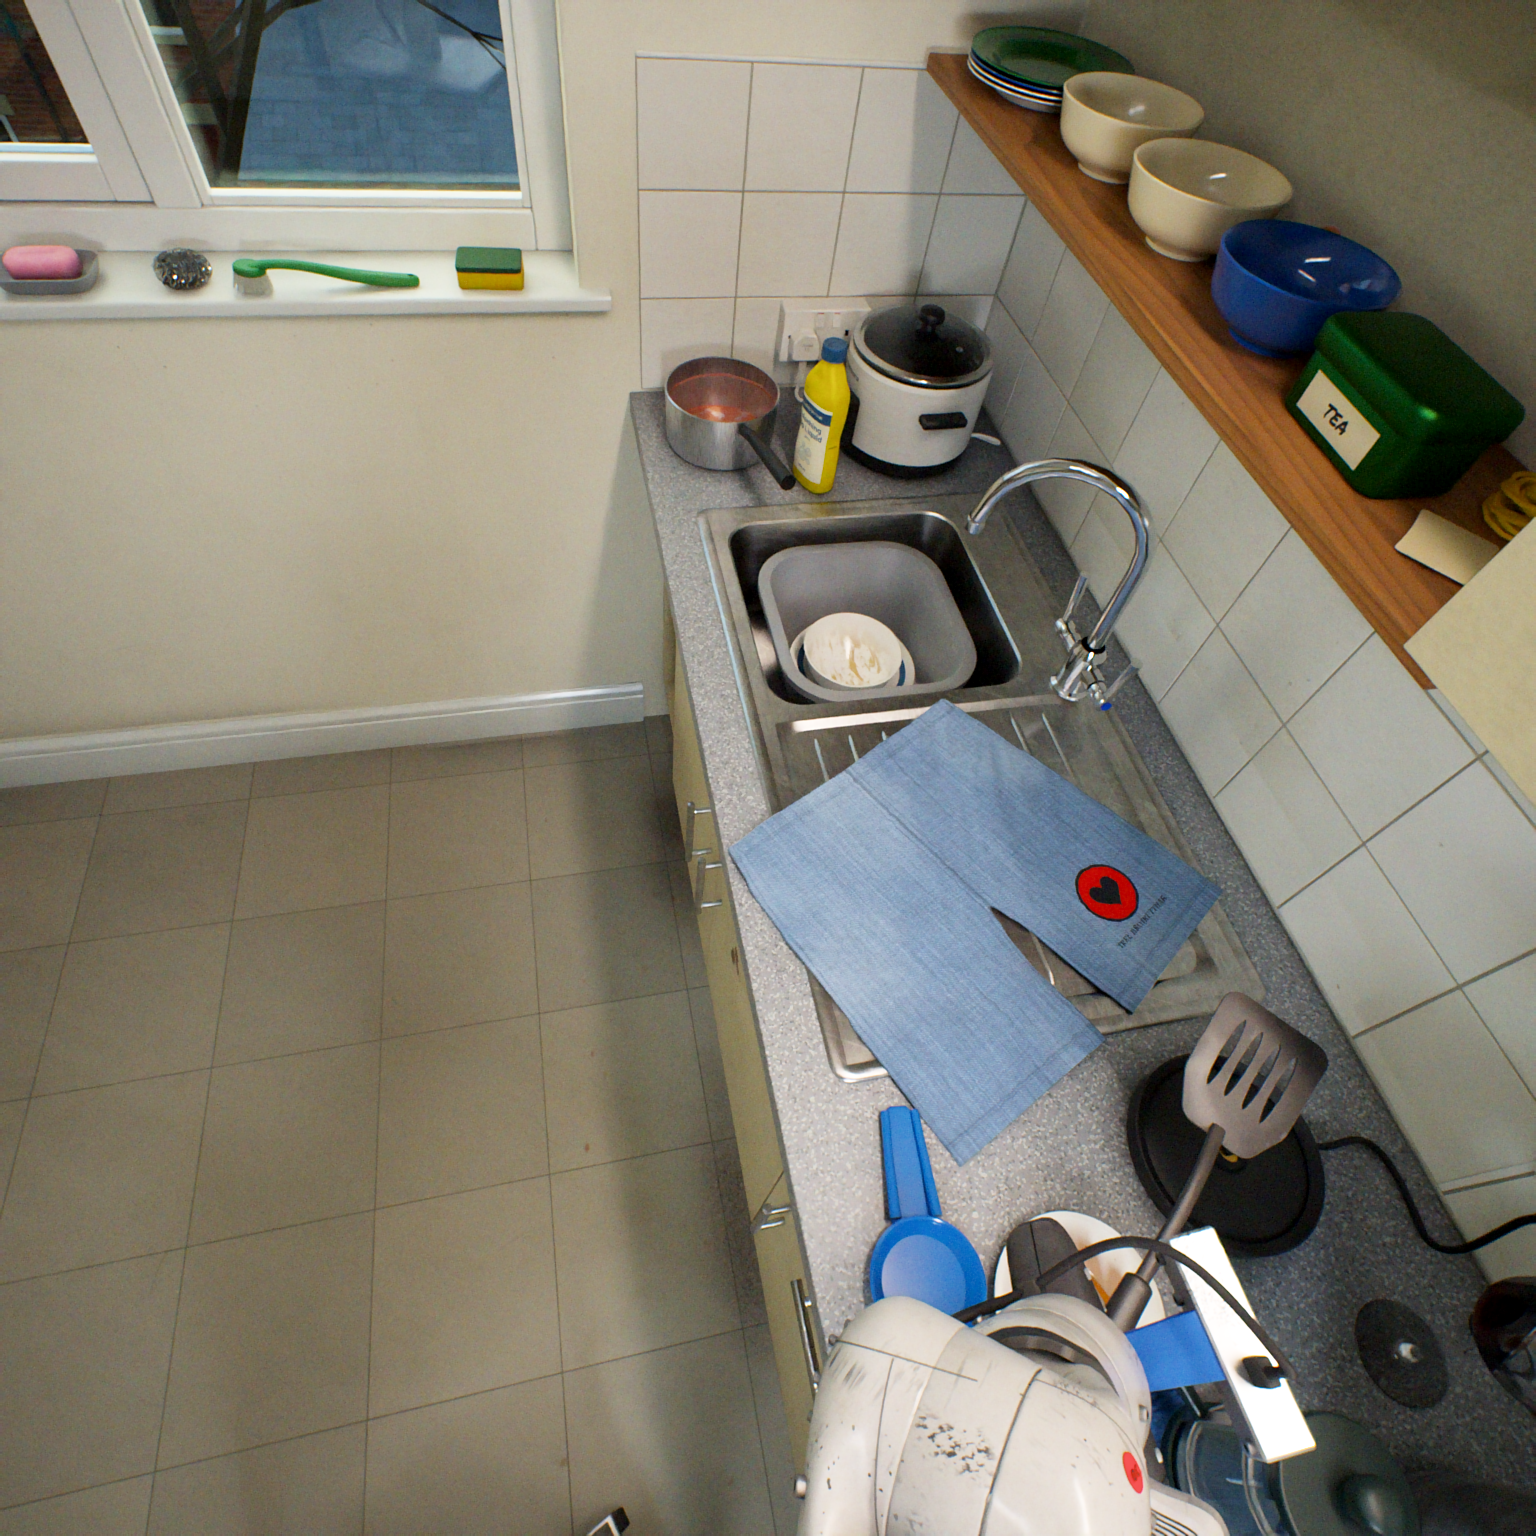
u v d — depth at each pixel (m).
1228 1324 0.411
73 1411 1.354
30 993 1.700
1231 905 1.012
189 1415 1.364
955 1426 0.262
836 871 0.982
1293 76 0.871
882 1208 0.794
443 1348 1.443
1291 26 0.867
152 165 1.189
